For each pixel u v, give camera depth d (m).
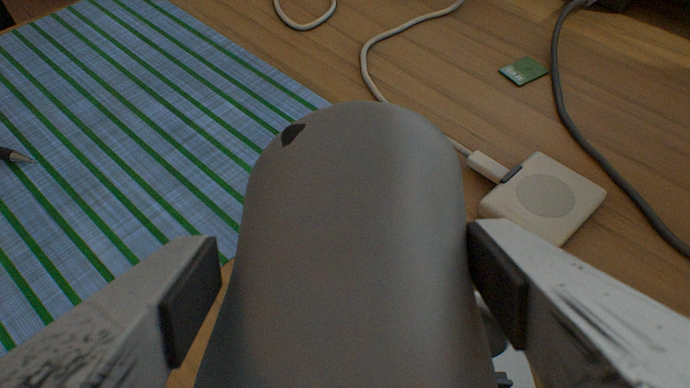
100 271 0.290
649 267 0.282
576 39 0.417
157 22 0.452
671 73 0.386
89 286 0.284
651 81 0.381
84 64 0.415
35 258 0.297
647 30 0.421
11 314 0.275
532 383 0.224
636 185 0.319
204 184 0.329
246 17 0.455
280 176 0.113
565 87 0.380
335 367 0.084
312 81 0.395
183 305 0.085
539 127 0.354
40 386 0.057
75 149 0.353
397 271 0.093
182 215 0.313
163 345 0.081
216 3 0.472
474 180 0.326
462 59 0.406
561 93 0.369
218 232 0.304
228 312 0.101
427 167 0.106
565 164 0.332
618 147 0.340
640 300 0.069
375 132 0.112
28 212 0.319
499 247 0.092
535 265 0.082
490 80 0.388
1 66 0.417
